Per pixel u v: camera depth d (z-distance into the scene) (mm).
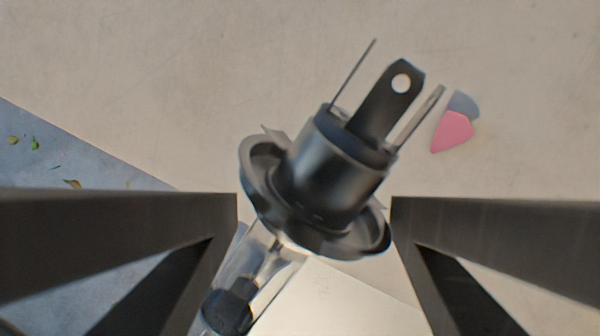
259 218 88
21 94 195
